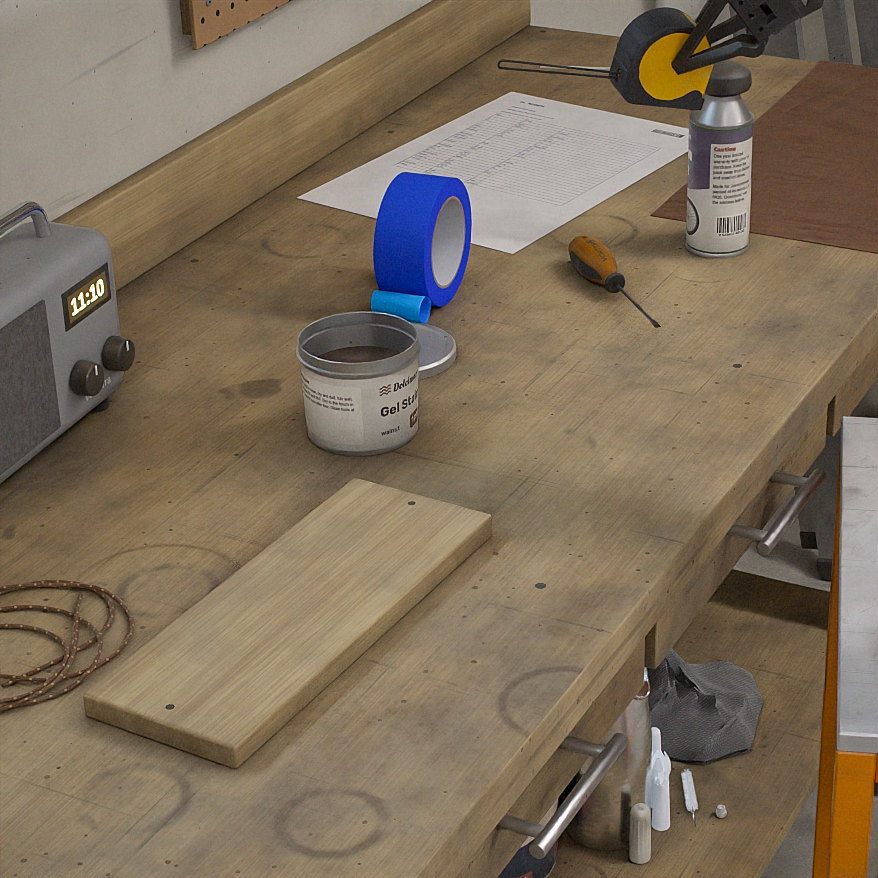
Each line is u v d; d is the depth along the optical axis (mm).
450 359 1809
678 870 2262
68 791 1311
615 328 1866
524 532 1566
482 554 1541
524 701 1379
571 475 1639
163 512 1608
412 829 1268
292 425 1725
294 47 2202
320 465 1664
